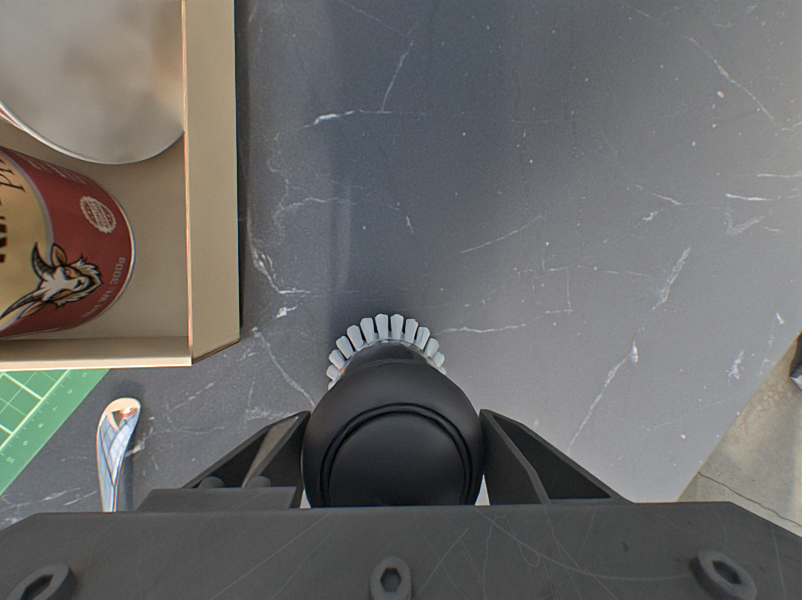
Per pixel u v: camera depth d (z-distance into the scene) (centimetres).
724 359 20.8
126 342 15.3
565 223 19.3
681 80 19.6
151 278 16.7
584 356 19.8
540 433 19.7
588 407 20.0
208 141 14.1
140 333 16.7
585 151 19.2
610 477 20.4
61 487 17.1
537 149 18.9
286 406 18.1
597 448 20.2
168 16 12.8
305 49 17.3
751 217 20.6
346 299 18.2
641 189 19.7
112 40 11.4
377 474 7.9
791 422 120.0
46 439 16.7
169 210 16.7
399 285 18.4
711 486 117.7
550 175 19.1
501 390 19.4
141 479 17.5
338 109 17.7
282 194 17.6
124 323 16.6
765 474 119.9
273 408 18.0
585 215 19.4
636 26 19.2
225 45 15.8
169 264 16.7
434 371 9.8
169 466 17.6
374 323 18.4
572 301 19.6
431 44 18.0
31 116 10.3
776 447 119.8
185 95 12.6
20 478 16.9
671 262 20.1
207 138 14.0
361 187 18.0
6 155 12.0
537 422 19.7
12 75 9.4
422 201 18.4
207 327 14.0
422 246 18.5
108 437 16.2
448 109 18.3
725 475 118.1
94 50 11.1
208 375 17.6
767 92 20.3
